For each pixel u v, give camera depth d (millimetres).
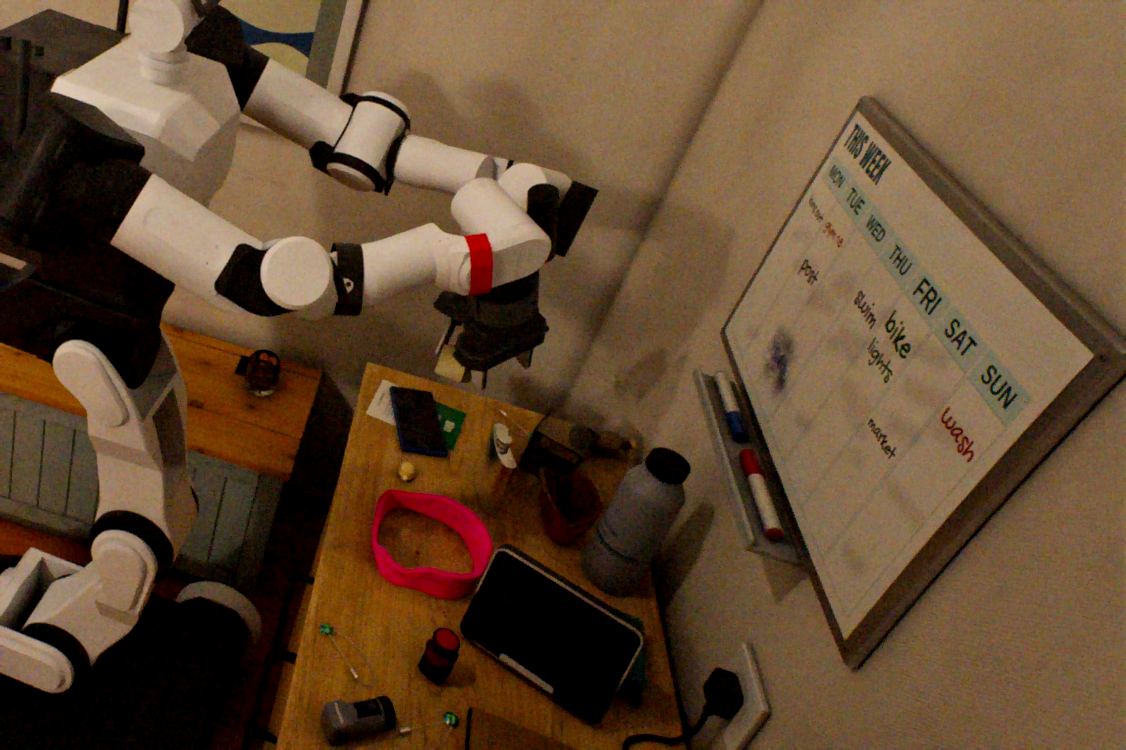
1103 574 682
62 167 948
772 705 1006
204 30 1296
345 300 1010
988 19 1000
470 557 1287
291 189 2056
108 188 955
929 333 900
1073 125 835
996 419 790
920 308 924
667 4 1703
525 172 1189
